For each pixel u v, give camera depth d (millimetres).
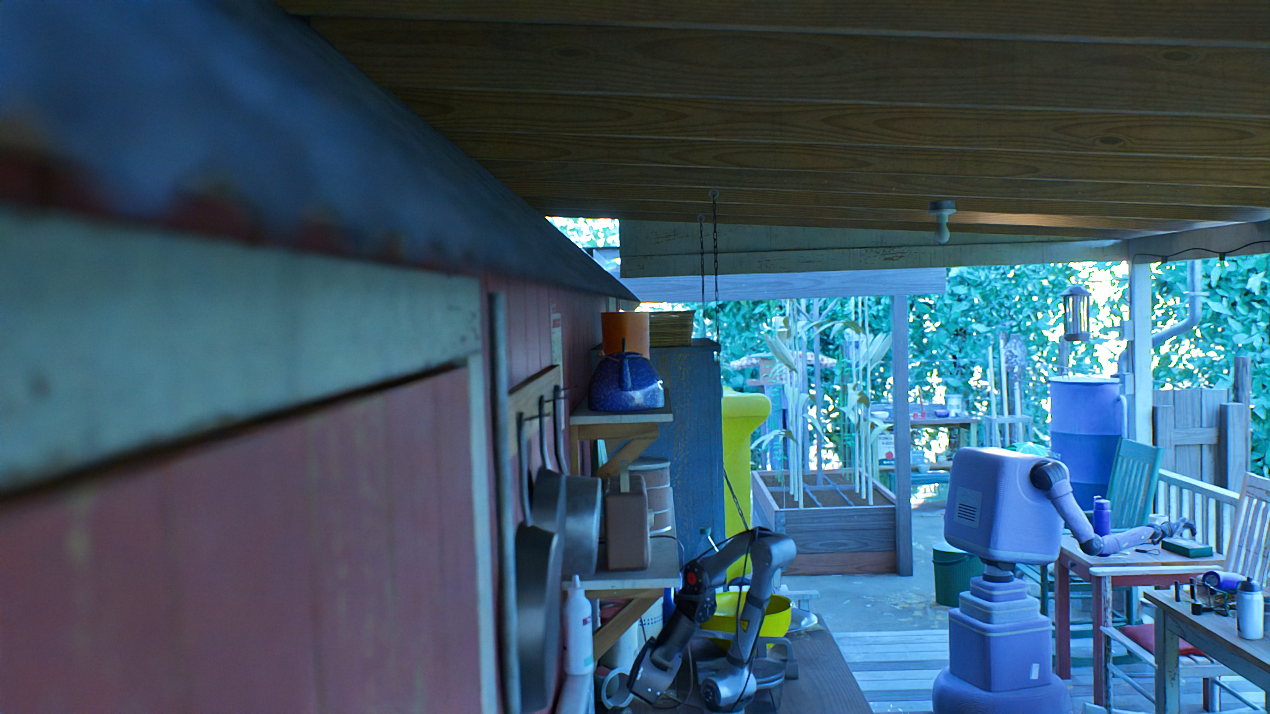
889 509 7581
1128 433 6396
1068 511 4612
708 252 6141
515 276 641
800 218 6111
